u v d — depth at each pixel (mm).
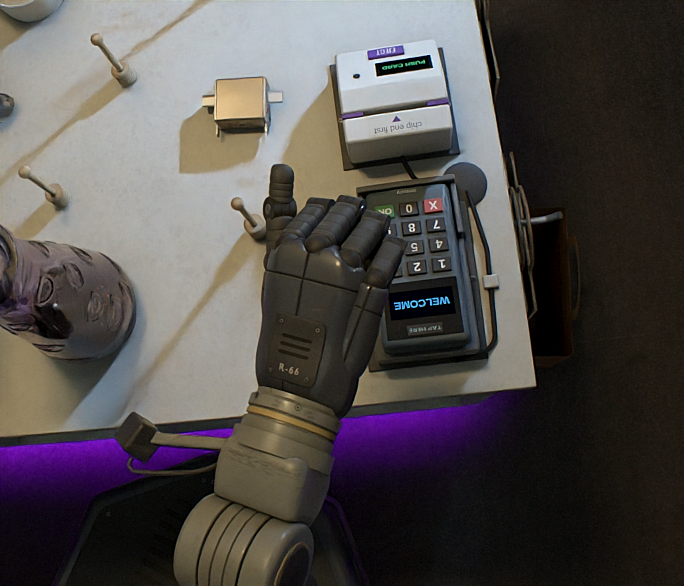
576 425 1595
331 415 589
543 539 1578
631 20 1679
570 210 1658
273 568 553
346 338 584
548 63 1711
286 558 562
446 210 871
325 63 966
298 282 592
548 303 1643
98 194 1013
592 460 1577
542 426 1611
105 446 1832
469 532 1616
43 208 1028
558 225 1526
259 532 568
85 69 1042
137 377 967
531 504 1594
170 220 985
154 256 983
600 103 1672
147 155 1004
